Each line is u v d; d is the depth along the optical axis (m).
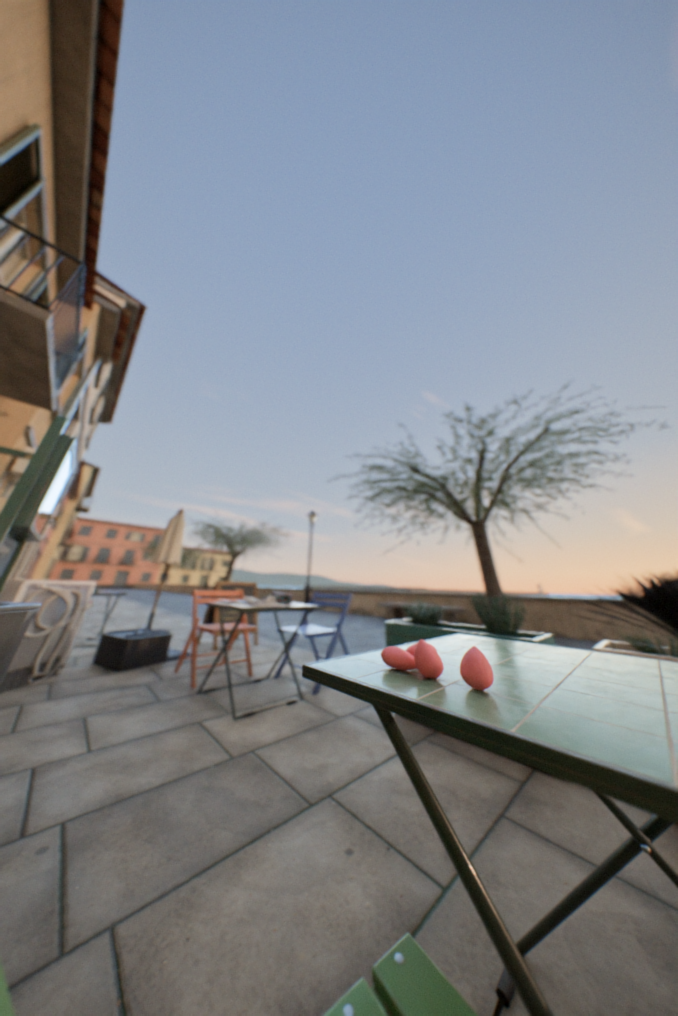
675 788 0.186
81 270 2.657
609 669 0.480
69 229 3.486
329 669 0.438
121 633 2.500
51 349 2.592
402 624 1.682
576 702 0.330
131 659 2.250
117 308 4.901
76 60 2.353
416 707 0.315
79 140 2.780
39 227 3.128
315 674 0.436
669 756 0.224
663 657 0.950
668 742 0.245
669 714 0.303
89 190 3.241
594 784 0.209
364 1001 0.223
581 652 0.614
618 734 0.257
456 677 0.414
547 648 0.649
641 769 0.206
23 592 1.793
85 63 2.365
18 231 3.020
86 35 2.244
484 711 0.299
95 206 3.367
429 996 0.227
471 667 0.367
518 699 0.335
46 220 3.116
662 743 0.243
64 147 2.827
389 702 0.339
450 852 0.309
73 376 5.287
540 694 0.354
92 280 4.188
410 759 0.371
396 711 0.330
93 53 2.352
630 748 0.234
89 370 5.633
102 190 3.219
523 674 0.438
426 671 0.400
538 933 0.526
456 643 0.682
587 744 0.239
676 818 0.181
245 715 1.474
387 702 0.341
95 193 3.256
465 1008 0.221
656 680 0.425
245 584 3.574
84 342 4.507
